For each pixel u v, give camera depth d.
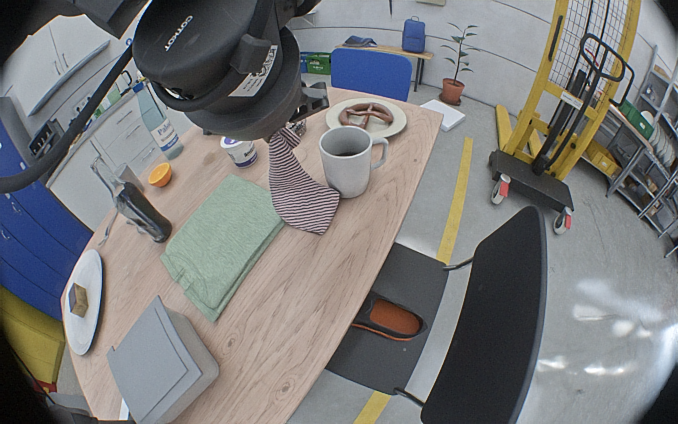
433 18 1.673
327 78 2.559
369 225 0.322
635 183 0.910
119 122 0.900
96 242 0.300
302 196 0.333
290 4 0.060
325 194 0.328
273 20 0.055
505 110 1.859
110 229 0.329
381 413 0.573
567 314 0.656
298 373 0.194
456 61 1.931
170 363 0.134
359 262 0.286
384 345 0.434
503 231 0.339
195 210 0.356
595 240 0.883
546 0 0.755
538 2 0.837
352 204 0.348
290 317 0.241
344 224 0.325
